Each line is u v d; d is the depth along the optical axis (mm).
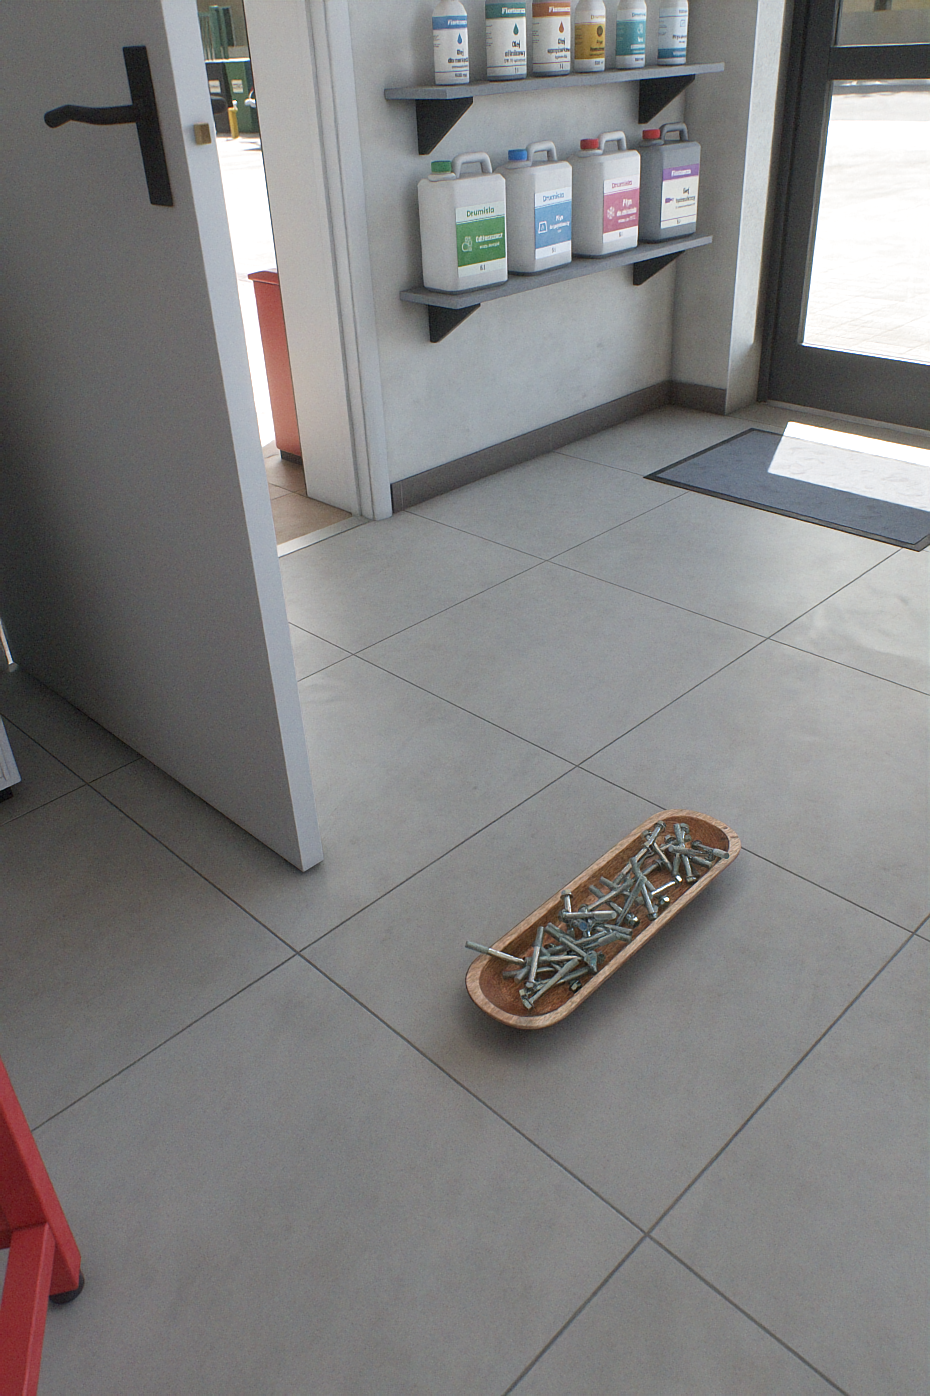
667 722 1950
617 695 2036
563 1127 1240
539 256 2694
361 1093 1293
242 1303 1084
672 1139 1220
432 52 2463
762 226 3240
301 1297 1086
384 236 2546
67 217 1345
